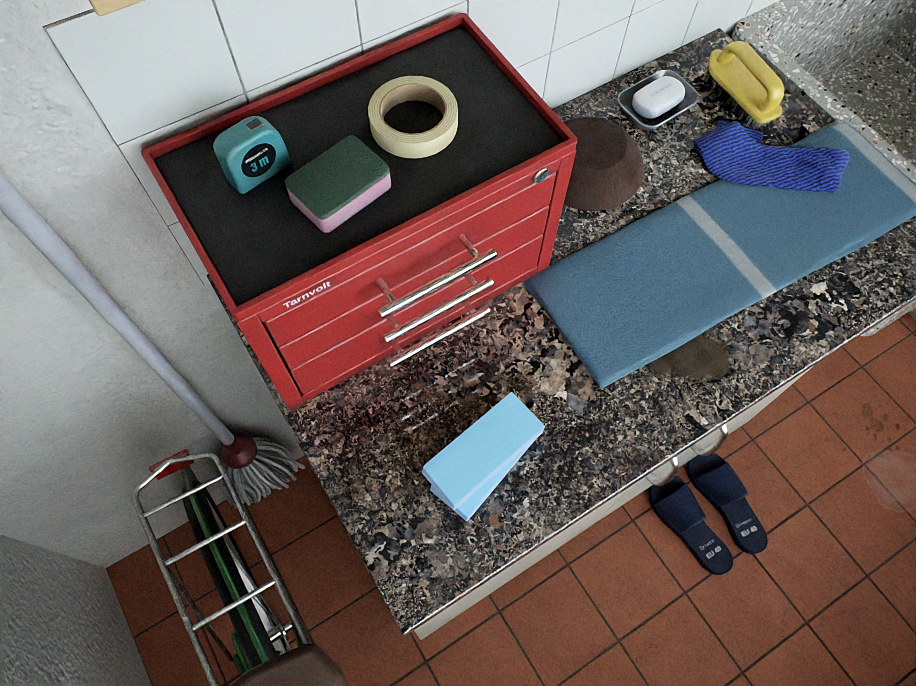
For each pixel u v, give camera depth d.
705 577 1.698
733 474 1.746
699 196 1.081
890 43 1.642
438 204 0.755
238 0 0.706
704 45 1.233
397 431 0.916
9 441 1.082
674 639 1.635
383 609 1.650
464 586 0.834
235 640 1.264
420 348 0.891
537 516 0.872
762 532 1.717
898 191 1.088
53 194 0.773
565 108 1.164
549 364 0.962
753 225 1.058
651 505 1.769
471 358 0.963
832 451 1.840
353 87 0.825
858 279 1.030
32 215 0.695
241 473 1.447
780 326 0.994
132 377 1.123
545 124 0.805
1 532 1.284
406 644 1.619
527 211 0.849
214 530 1.121
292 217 0.745
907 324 2.007
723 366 0.965
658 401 0.941
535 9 0.952
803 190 1.088
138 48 0.688
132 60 0.694
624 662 1.612
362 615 1.644
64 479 1.257
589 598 1.672
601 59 1.130
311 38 0.789
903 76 1.614
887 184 1.094
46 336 0.943
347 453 0.902
